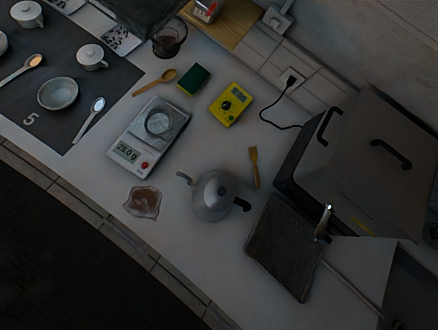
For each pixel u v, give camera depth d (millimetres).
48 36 1288
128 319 1716
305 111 1435
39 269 1708
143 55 1348
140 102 1269
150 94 1291
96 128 1198
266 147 1324
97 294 1721
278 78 1376
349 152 930
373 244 1291
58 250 1746
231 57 1448
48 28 1300
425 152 997
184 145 1247
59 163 1132
